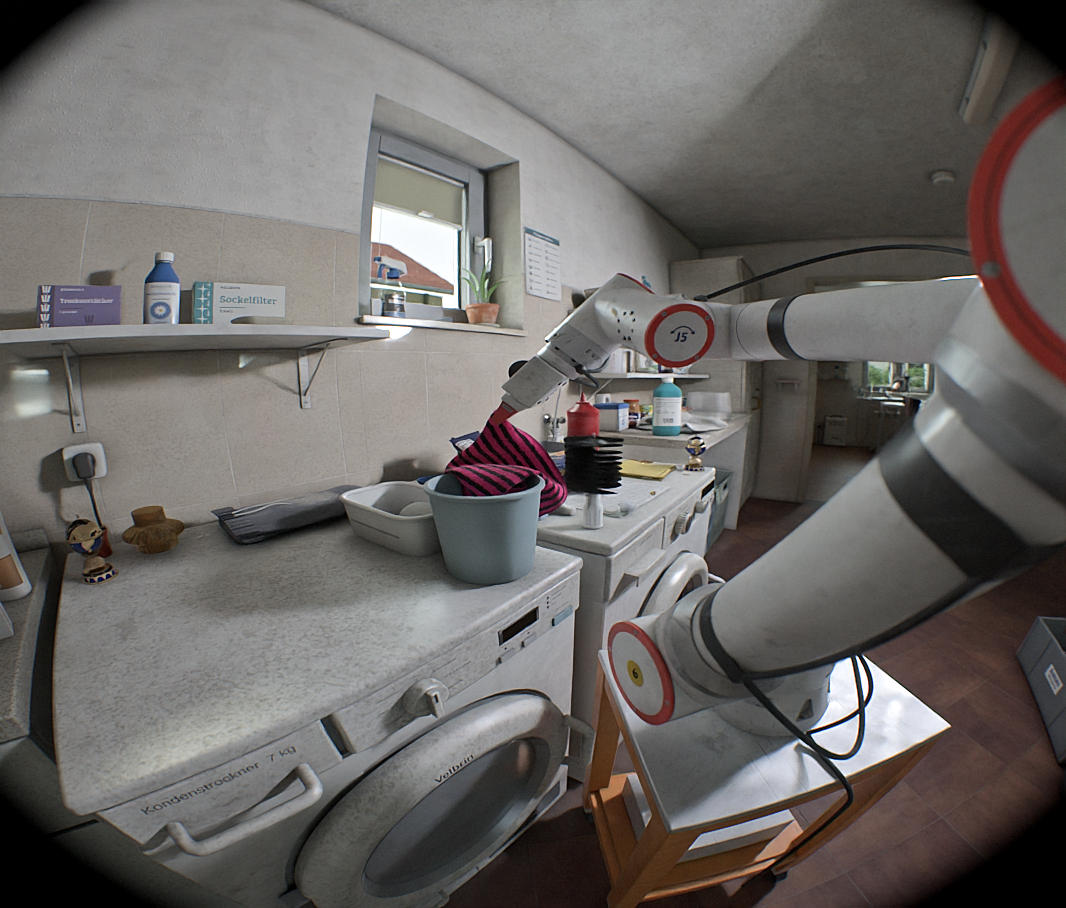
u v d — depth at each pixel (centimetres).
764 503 288.0
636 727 36.3
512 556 46.4
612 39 76.0
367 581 46.6
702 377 225.0
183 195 52.4
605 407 158.5
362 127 76.6
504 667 44.6
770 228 231.6
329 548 56.2
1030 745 41.9
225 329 49.1
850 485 16.5
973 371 9.0
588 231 161.8
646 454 143.7
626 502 70.4
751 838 36.1
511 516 44.8
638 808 44.6
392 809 25.6
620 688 33.4
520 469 52.7
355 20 61.2
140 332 39.8
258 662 28.6
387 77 76.4
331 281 81.5
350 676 28.5
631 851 40.0
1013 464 8.1
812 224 213.2
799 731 19.0
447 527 45.5
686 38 72.0
